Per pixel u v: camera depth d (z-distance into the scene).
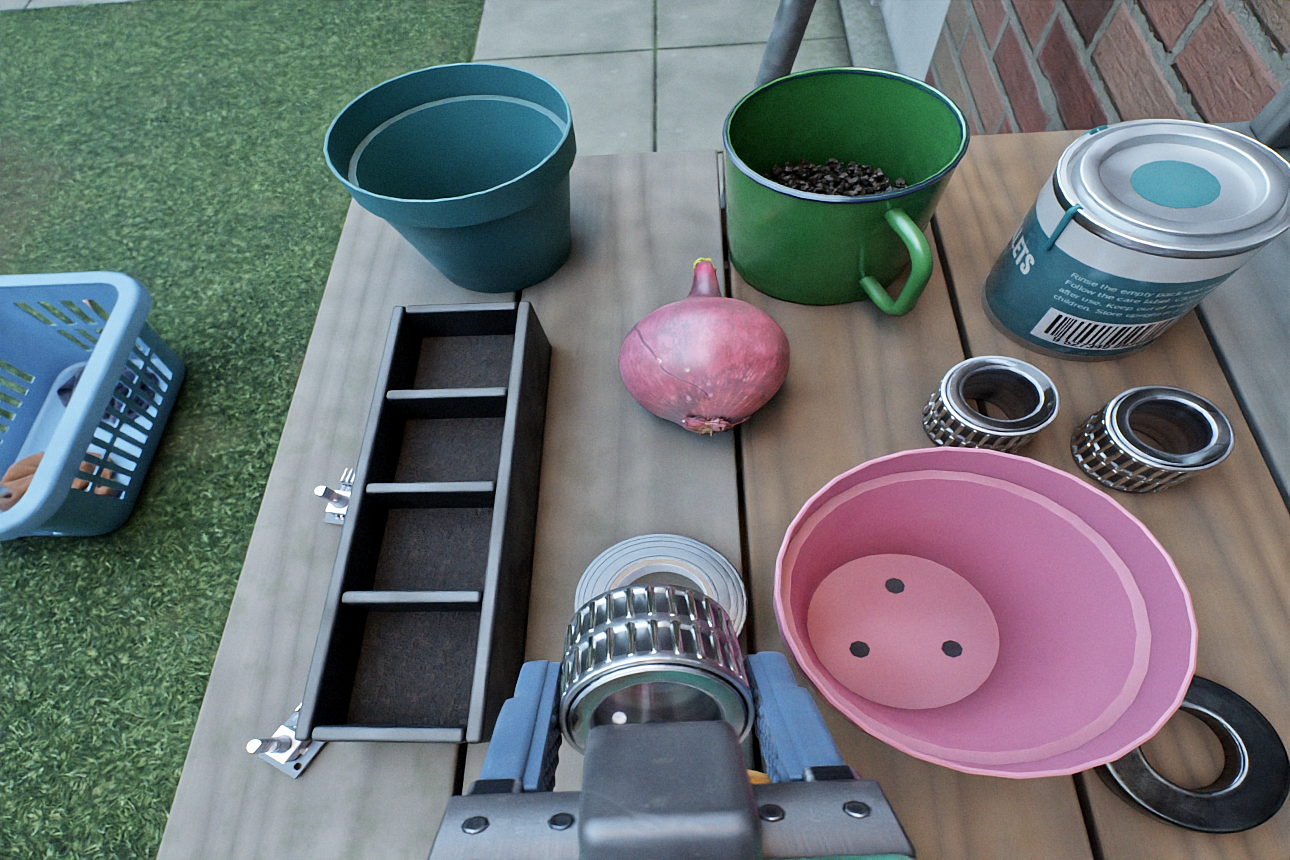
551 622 0.315
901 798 0.271
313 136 1.781
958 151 0.311
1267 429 0.333
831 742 0.161
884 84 0.346
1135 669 0.215
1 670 1.165
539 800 0.135
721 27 1.870
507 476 0.299
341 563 0.285
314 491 0.324
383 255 0.433
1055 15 0.770
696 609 0.198
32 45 2.091
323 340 0.404
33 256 1.646
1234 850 0.255
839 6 1.875
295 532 0.346
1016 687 0.262
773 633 0.305
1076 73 0.733
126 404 1.260
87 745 1.096
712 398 0.307
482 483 0.298
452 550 0.311
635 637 0.182
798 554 0.242
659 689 0.210
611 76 1.805
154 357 1.451
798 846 0.121
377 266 0.429
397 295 0.417
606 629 0.188
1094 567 0.238
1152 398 0.307
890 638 0.297
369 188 0.364
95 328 1.369
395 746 0.295
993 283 0.365
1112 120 0.673
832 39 1.808
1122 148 0.303
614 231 0.428
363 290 0.421
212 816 0.287
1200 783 0.266
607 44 1.873
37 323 1.359
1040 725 0.225
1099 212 0.287
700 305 0.312
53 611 1.209
